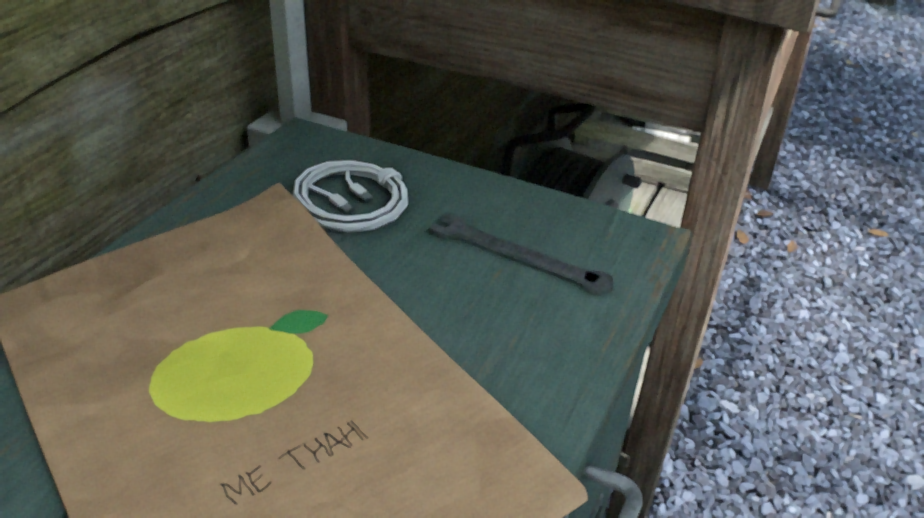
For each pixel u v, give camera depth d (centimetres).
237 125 85.5
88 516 42.3
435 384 51.6
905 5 319.2
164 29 72.4
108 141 70.0
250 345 53.9
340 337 54.9
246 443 47.2
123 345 53.5
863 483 123.6
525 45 75.9
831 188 192.8
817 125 220.6
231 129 84.8
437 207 68.4
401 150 76.1
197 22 76.0
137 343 53.7
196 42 76.6
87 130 67.5
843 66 257.7
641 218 68.0
